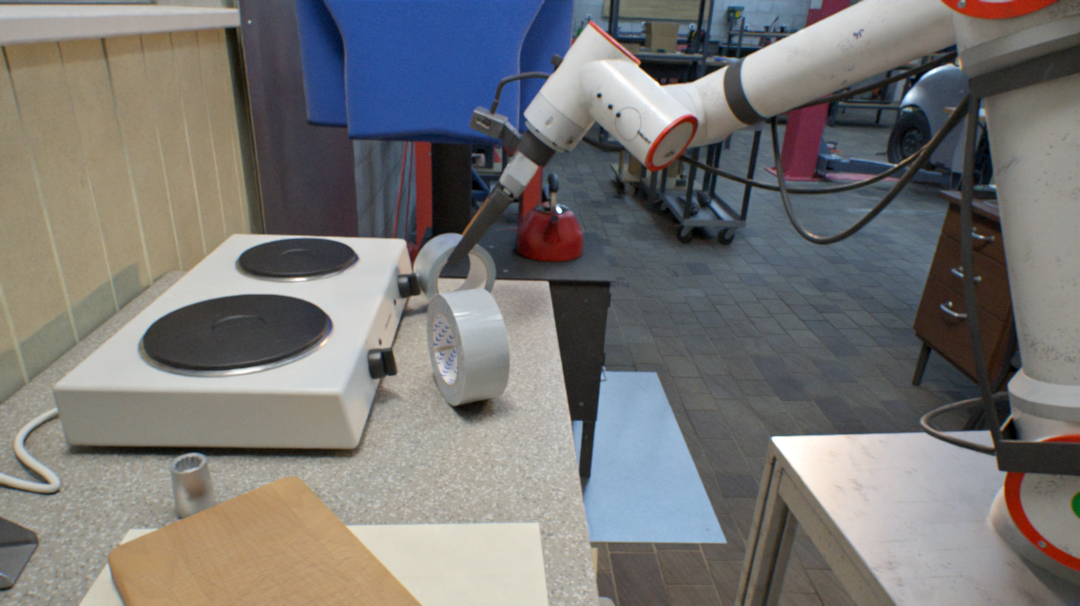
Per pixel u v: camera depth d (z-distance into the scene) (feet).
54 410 2.340
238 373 2.168
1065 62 1.589
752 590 3.062
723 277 12.274
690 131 2.704
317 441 2.183
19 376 2.536
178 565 1.676
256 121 4.599
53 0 3.322
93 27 2.770
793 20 39.310
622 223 15.139
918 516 2.463
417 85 4.694
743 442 7.561
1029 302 1.798
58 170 2.727
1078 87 1.609
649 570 5.774
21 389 2.508
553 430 2.407
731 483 6.892
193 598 1.588
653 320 10.436
